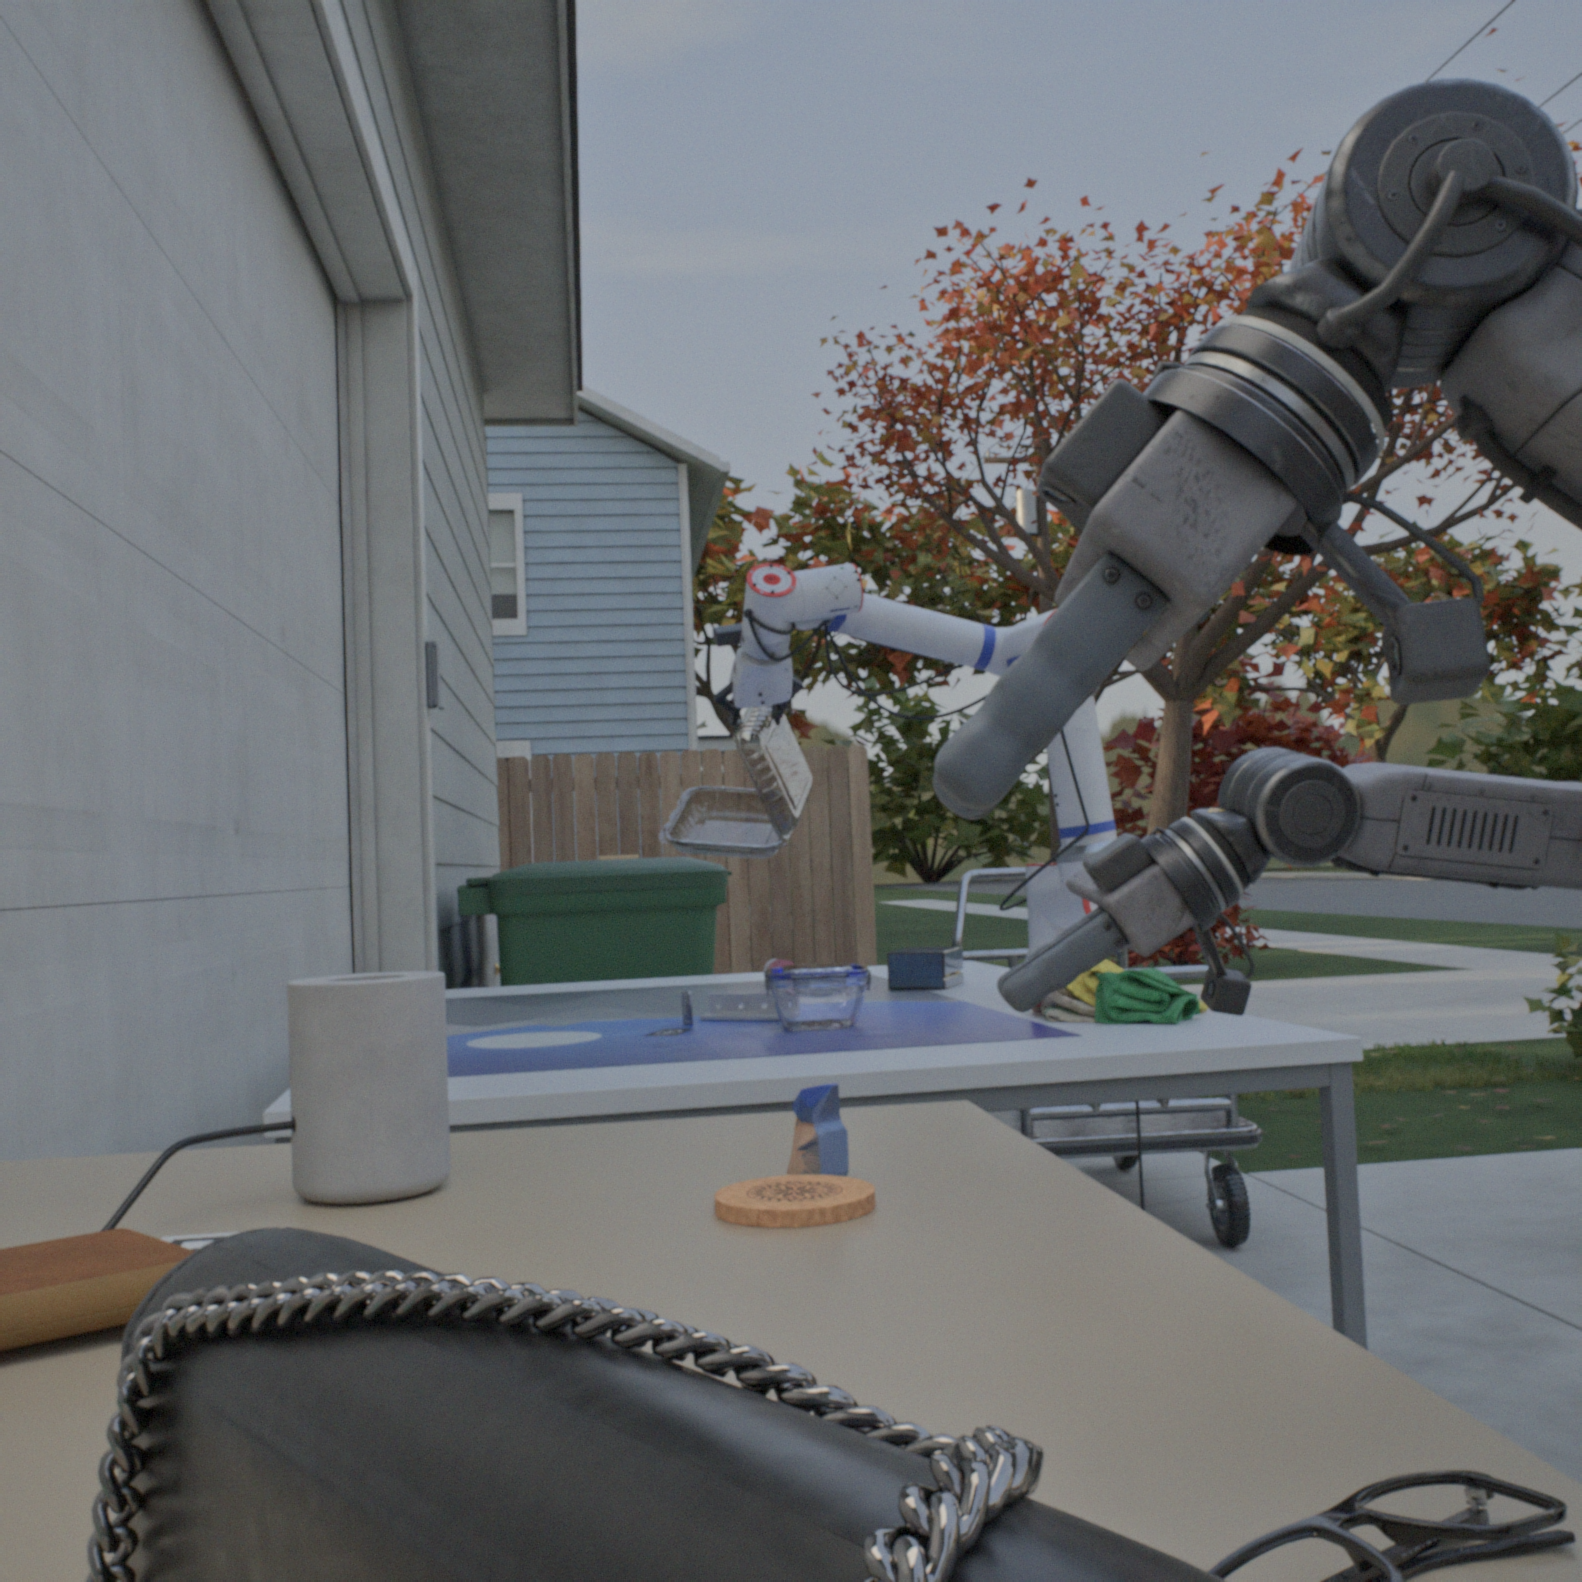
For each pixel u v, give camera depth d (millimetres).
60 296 1714
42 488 1648
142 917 1959
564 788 10438
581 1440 182
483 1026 2482
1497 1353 2957
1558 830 976
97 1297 687
